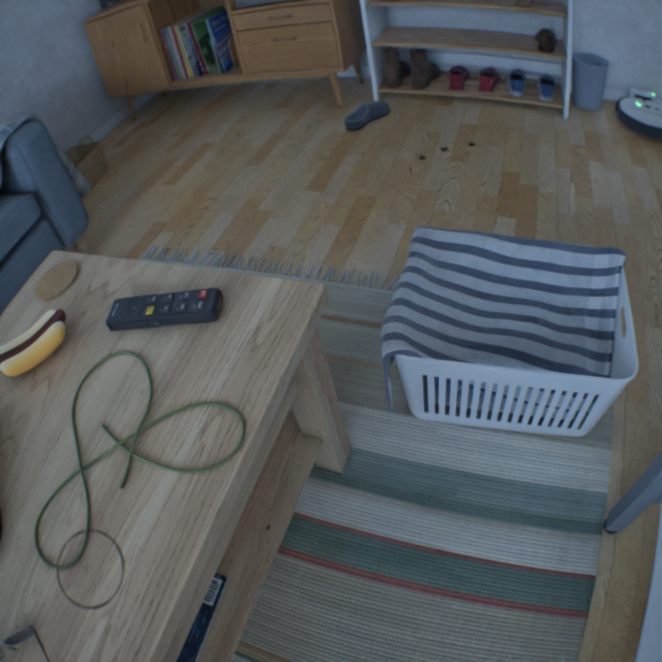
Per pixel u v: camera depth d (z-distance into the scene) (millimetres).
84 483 525
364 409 1098
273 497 829
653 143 1698
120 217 1833
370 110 1979
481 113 1964
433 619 769
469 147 1776
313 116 2136
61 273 819
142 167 2103
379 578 842
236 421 566
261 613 818
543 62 1974
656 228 1351
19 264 1299
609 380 760
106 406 606
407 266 1005
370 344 1219
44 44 1892
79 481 533
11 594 427
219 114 2352
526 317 961
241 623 678
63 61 2058
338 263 1436
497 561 823
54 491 525
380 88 2123
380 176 1711
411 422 1058
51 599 426
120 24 2006
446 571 829
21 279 1317
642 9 1554
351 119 2005
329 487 985
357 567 863
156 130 2385
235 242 1580
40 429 594
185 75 2237
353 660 737
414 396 979
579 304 969
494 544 847
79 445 569
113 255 1663
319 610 813
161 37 2081
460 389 981
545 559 803
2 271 1239
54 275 820
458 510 908
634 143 1705
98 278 795
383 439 1043
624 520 744
